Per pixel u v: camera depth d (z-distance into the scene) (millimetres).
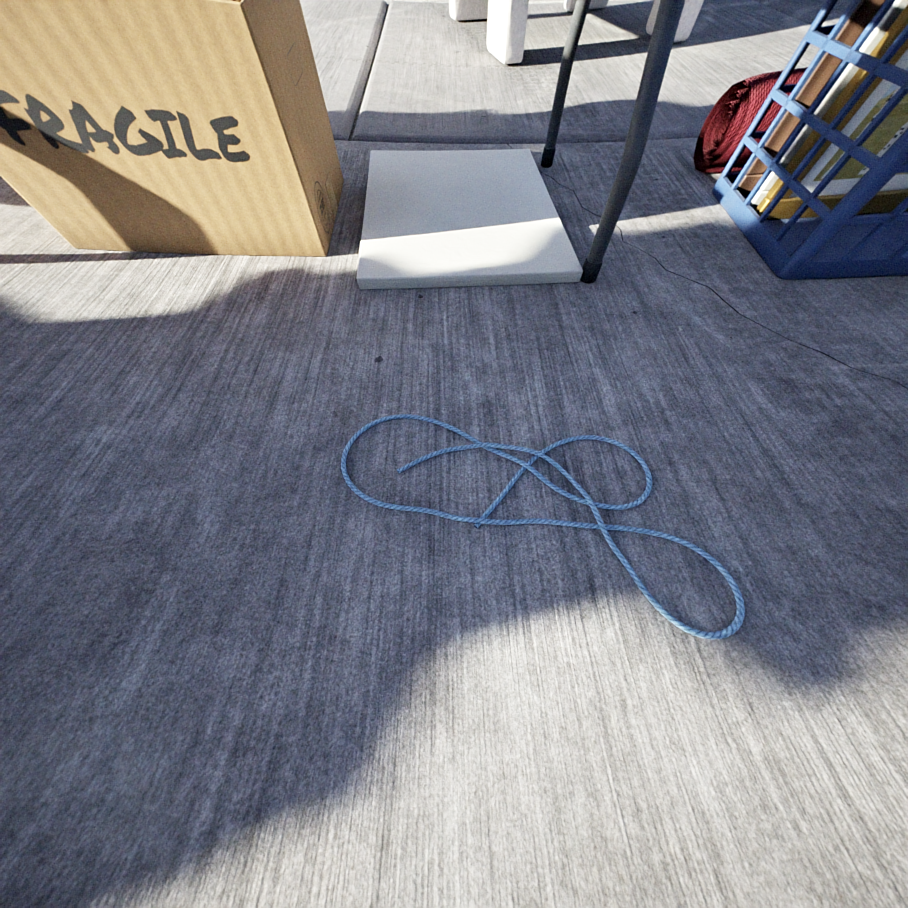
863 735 282
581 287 593
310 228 590
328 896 233
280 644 302
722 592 330
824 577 341
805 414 447
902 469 406
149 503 370
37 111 480
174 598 321
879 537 364
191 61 443
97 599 321
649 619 316
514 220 669
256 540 349
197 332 514
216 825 249
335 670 292
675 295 581
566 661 297
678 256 644
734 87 756
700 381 477
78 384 455
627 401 456
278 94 478
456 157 818
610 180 811
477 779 259
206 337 509
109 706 282
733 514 373
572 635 308
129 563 338
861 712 289
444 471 395
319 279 593
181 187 540
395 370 481
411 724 274
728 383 475
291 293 570
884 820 260
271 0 488
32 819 254
